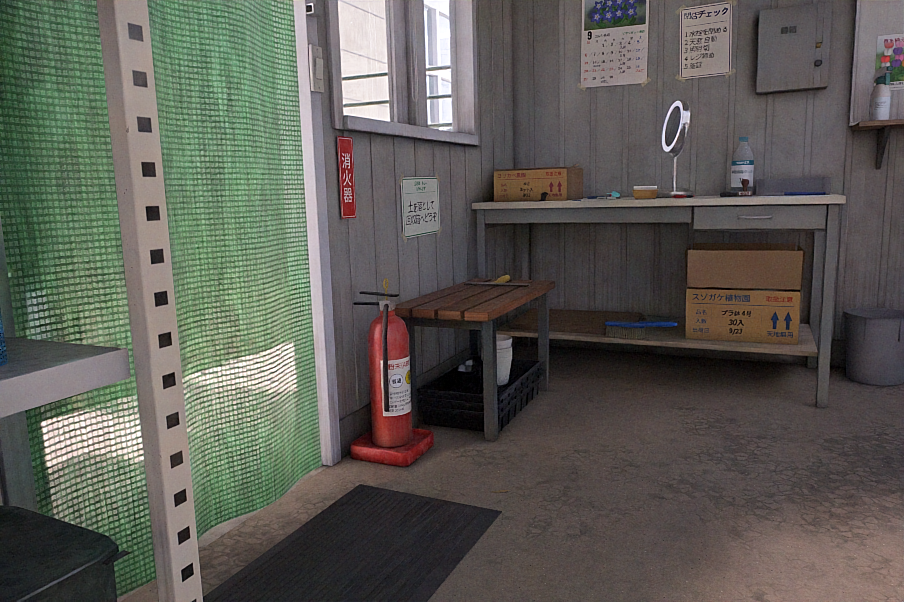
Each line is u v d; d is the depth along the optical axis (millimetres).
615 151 3144
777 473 1858
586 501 1725
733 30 2861
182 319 1405
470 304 2174
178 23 1362
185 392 1416
